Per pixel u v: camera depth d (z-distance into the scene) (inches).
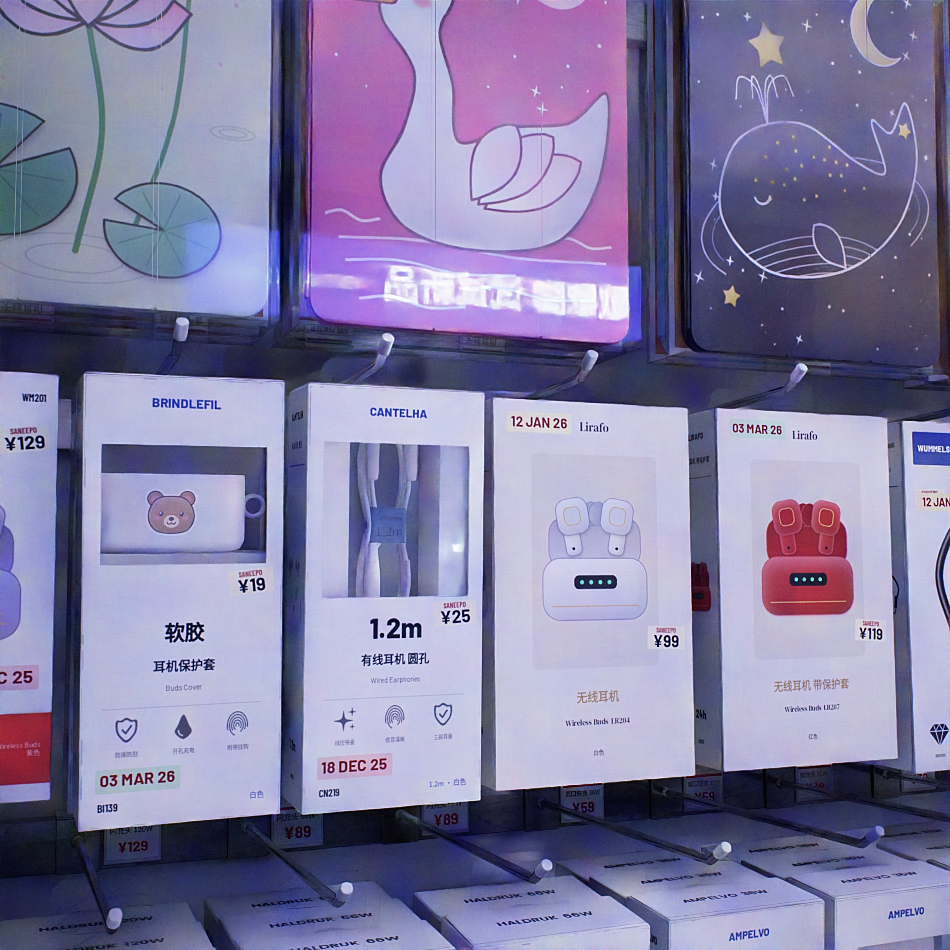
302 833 28.85
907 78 29.68
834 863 26.11
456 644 21.32
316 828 28.98
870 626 25.20
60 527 28.31
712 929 22.38
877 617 25.28
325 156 23.94
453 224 24.88
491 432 22.43
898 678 26.01
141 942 20.88
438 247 24.72
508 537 22.28
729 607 23.95
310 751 20.29
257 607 20.14
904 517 25.96
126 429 19.39
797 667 24.44
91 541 19.17
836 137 28.77
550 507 22.64
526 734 22.12
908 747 25.68
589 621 22.77
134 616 19.40
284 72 25.74
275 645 20.25
